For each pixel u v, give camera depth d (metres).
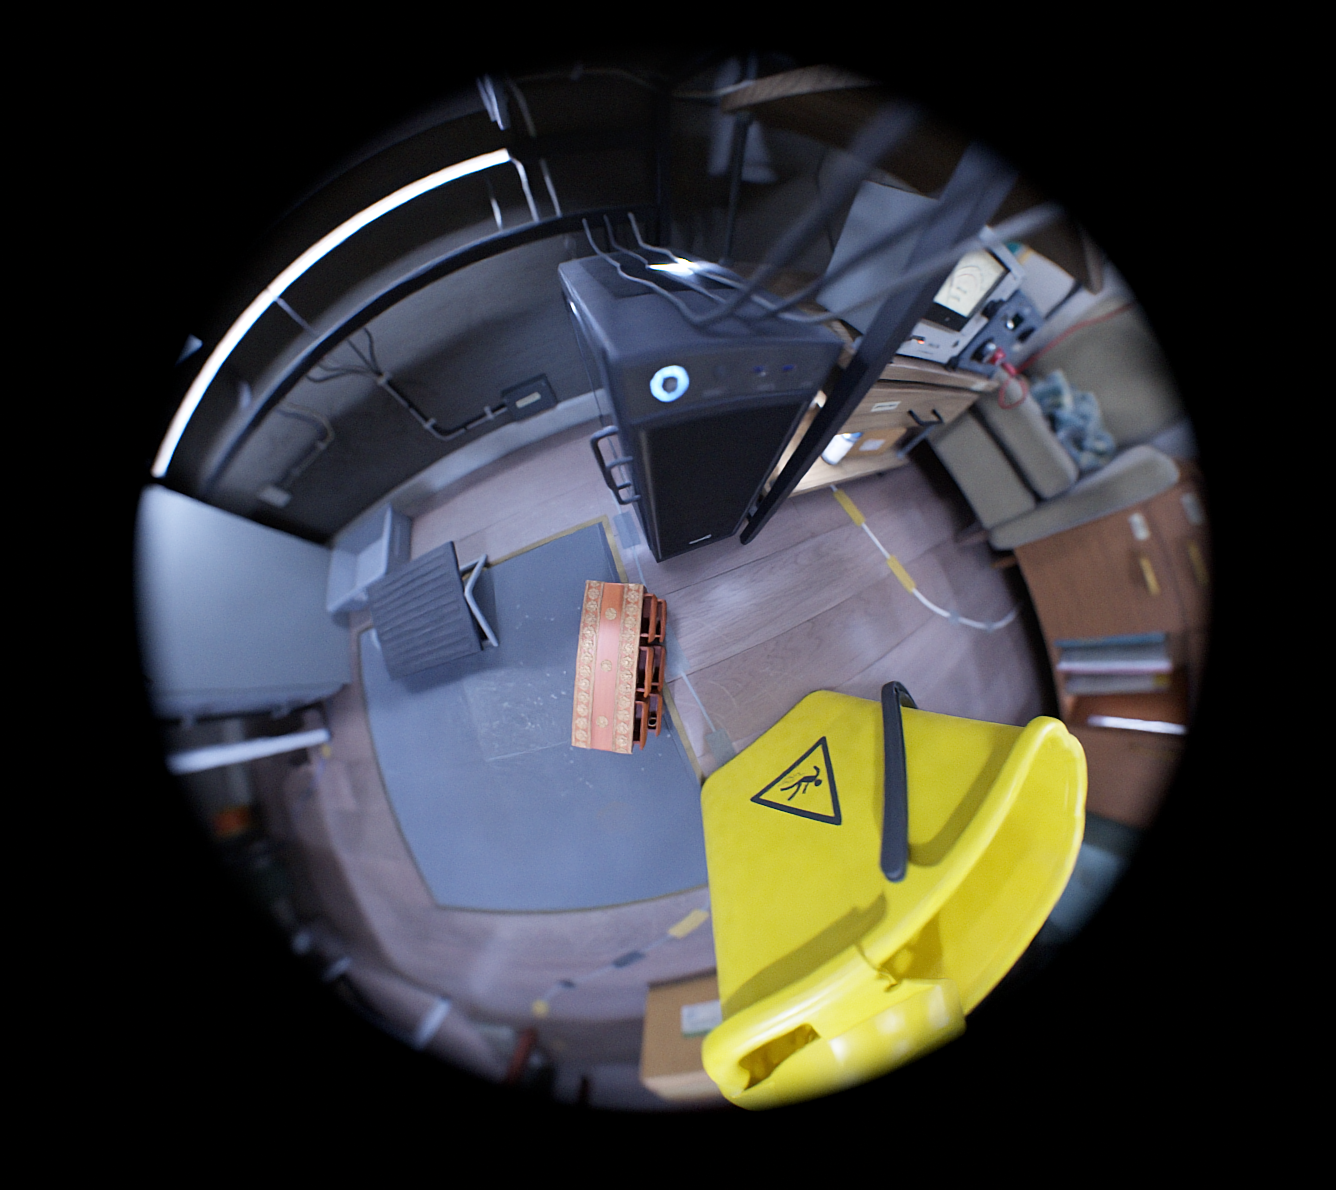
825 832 0.169
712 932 0.307
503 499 0.606
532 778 0.424
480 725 0.451
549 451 0.648
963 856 0.062
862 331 0.189
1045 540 0.344
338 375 0.197
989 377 0.230
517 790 0.413
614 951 0.281
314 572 0.401
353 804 0.332
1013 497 0.344
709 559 0.560
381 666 0.471
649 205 0.186
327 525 0.444
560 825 0.395
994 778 0.089
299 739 0.278
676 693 0.484
